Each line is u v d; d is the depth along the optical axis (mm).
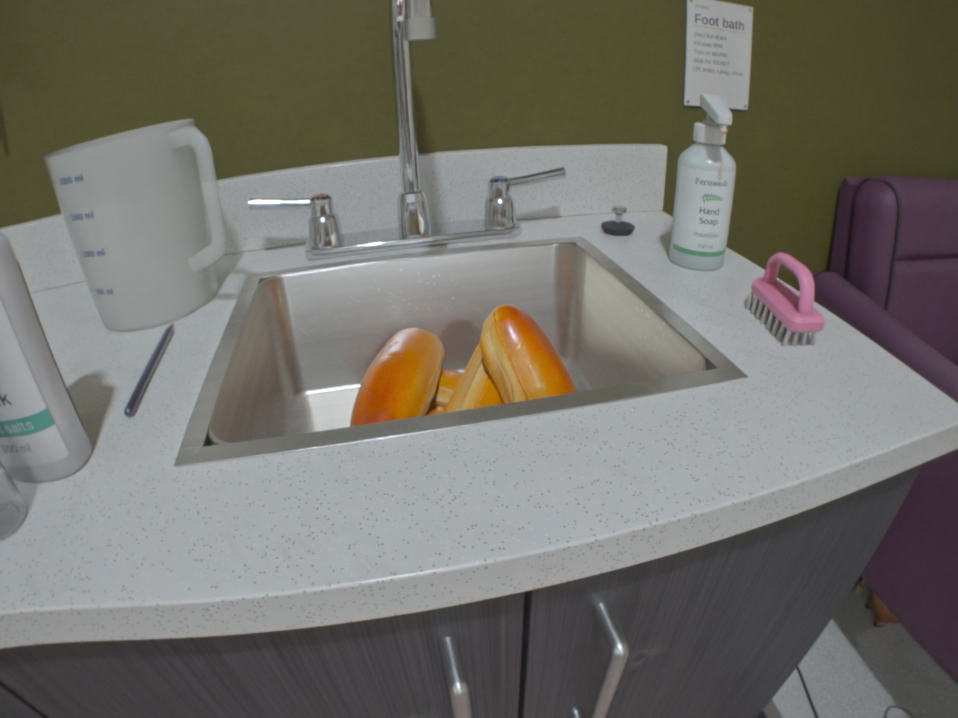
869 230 724
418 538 248
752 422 310
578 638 326
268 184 591
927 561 596
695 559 310
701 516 255
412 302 594
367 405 438
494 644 308
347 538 248
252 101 558
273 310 555
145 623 215
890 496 349
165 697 283
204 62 521
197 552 238
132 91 514
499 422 323
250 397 443
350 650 284
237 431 388
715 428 308
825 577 386
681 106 664
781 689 780
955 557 553
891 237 699
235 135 573
